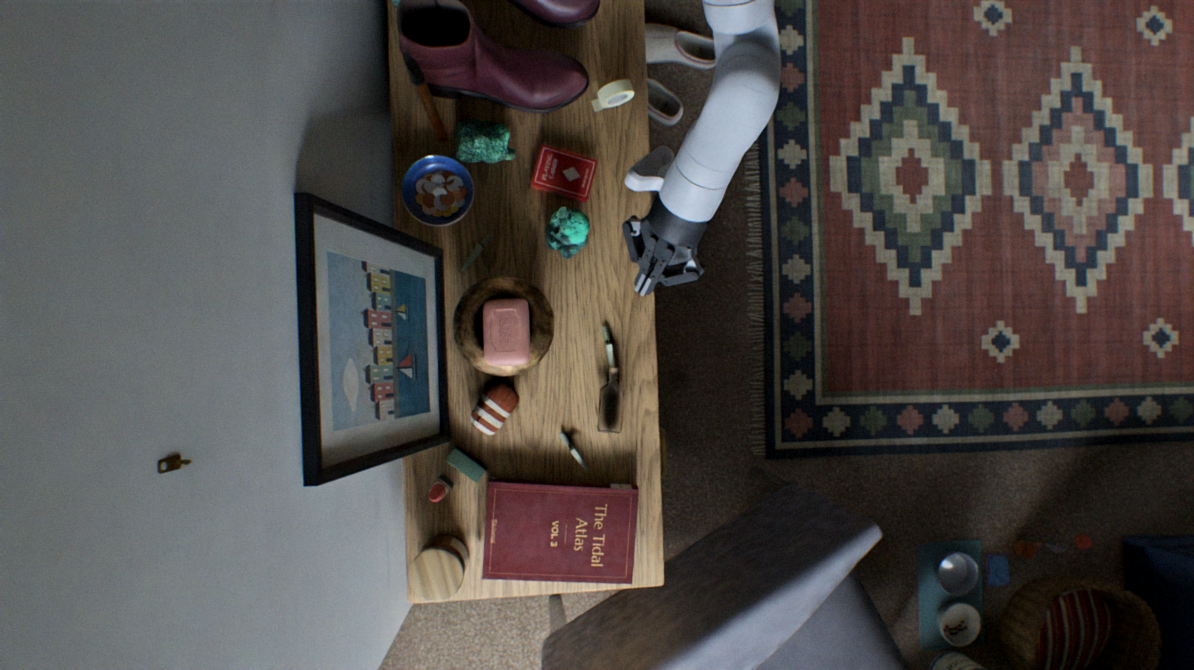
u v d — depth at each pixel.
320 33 0.820
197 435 0.494
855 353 1.983
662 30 1.862
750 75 0.683
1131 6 2.094
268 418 0.625
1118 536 2.086
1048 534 2.058
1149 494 2.099
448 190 1.073
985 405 2.029
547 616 1.881
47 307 0.347
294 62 0.726
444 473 1.089
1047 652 1.977
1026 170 2.049
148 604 0.425
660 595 1.433
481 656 1.860
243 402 0.574
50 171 0.352
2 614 0.311
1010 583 2.043
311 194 0.715
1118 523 2.086
